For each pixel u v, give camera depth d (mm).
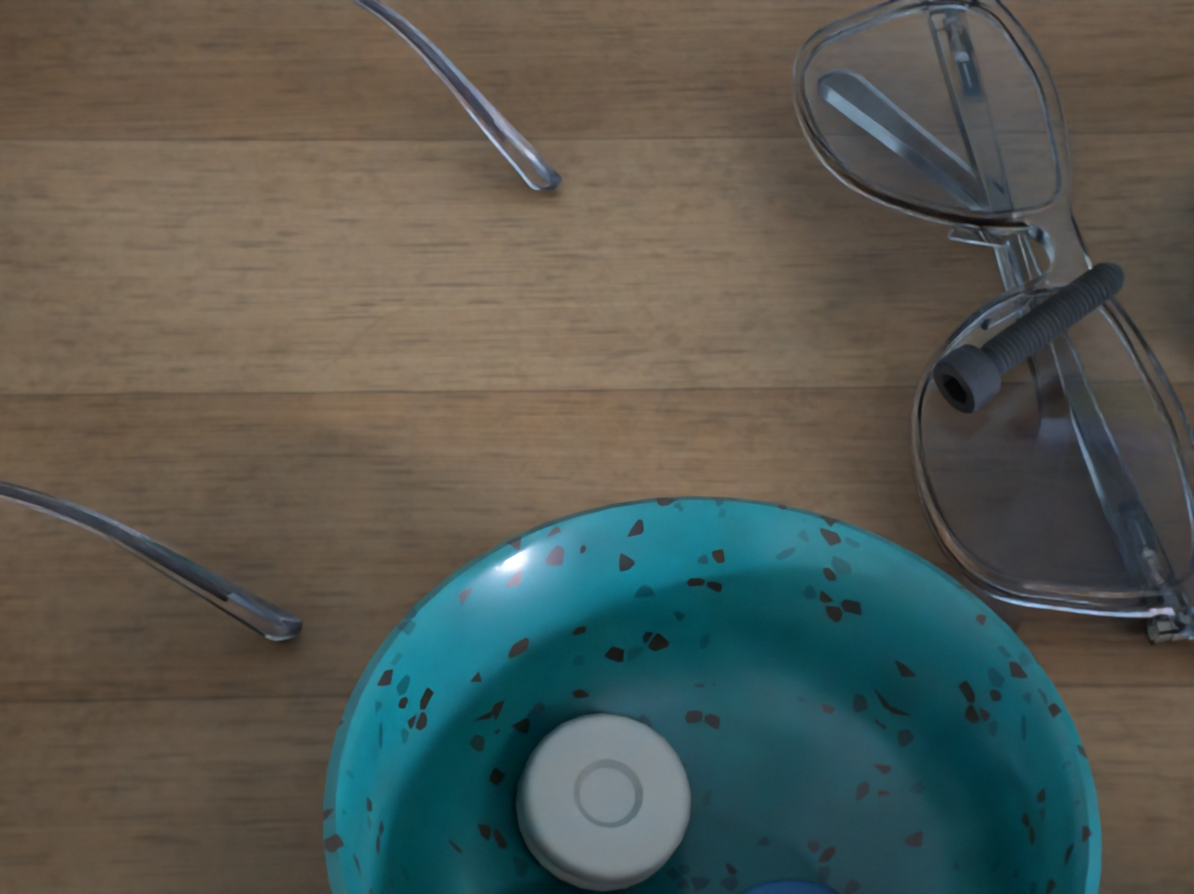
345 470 417
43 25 485
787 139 470
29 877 368
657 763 359
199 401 426
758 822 367
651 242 452
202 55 481
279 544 407
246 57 481
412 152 466
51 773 379
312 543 407
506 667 360
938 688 354
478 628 352
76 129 467
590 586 360
